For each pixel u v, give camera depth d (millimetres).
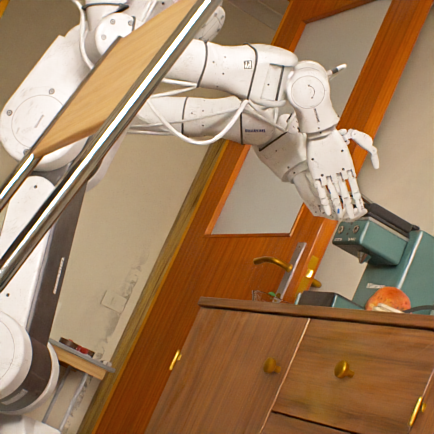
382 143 3584
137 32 1238
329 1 4035
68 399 6068
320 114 2194
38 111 2185
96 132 978
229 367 2629
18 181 1280
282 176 2494
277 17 6533
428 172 3267
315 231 3328
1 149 5967
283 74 2190
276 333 2512
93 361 5598
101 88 1172
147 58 1053
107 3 2059
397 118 3577
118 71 1154
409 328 2086
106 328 6155
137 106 984
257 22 6531
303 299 2604
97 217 6151
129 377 3973
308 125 2208
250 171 3975
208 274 3818
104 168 2320
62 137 1164
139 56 1104
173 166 6320
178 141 6334
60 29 6100
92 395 6117
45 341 2197
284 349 2447
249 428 2417
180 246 4248
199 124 2496
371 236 2544
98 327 6138
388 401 2034
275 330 2522
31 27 6041
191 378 2775
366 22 3747
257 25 6531
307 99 2182
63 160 2176
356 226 2564
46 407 6022
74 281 6095
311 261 3298
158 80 992
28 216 2165
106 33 2051
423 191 3241
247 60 2158
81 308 6106
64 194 958
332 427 2170
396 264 2572
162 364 3792
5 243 2158
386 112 3658
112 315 6169
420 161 3334
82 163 966
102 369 5641
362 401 2104
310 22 4135
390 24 3545
